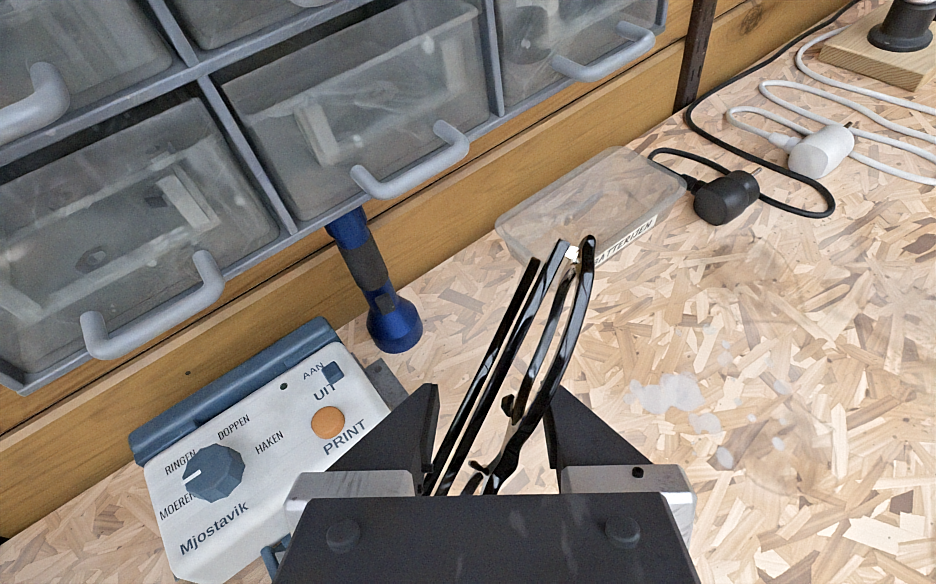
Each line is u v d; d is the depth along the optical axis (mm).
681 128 558
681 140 545
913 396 347
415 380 412
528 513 97
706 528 316
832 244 434
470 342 426
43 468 375
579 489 113
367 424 338
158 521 321
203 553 304
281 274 407
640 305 424
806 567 297
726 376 375
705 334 399
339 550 91
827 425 344
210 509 318
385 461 129
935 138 485
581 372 395
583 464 124
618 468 118
